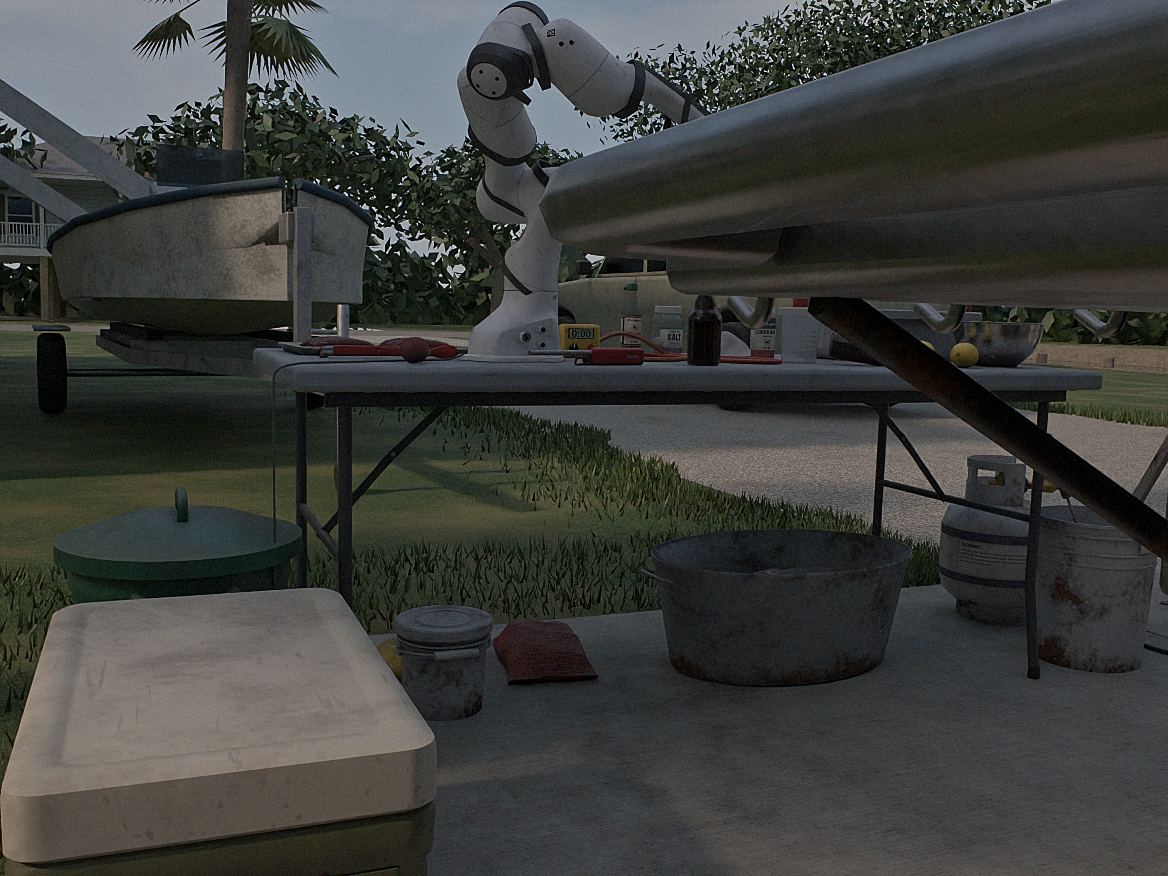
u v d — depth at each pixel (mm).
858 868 1646
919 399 2343
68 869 980
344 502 1911
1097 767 2043
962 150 101
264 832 1048
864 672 2559
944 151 103
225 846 1032
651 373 2033
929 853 1697
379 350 2103
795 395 2221
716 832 1752
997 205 180
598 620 2957
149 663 1317
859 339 290
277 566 1852
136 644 1389
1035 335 2487
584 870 1621
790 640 2426
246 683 1259
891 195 115
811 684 2480
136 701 1190
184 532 1774
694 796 1883
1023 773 2010
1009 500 2991
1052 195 99
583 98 1899
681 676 2513
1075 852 1708
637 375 2022
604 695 2375
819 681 2478
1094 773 2015
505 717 2229
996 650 2771
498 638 2644
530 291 2149
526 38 1884
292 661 1342
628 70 1913
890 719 2272
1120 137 85
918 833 1764
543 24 1947
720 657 2446
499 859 1647
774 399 2203
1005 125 95
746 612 2404
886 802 1876
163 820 1005
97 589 1726
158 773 1007
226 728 1122
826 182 121
